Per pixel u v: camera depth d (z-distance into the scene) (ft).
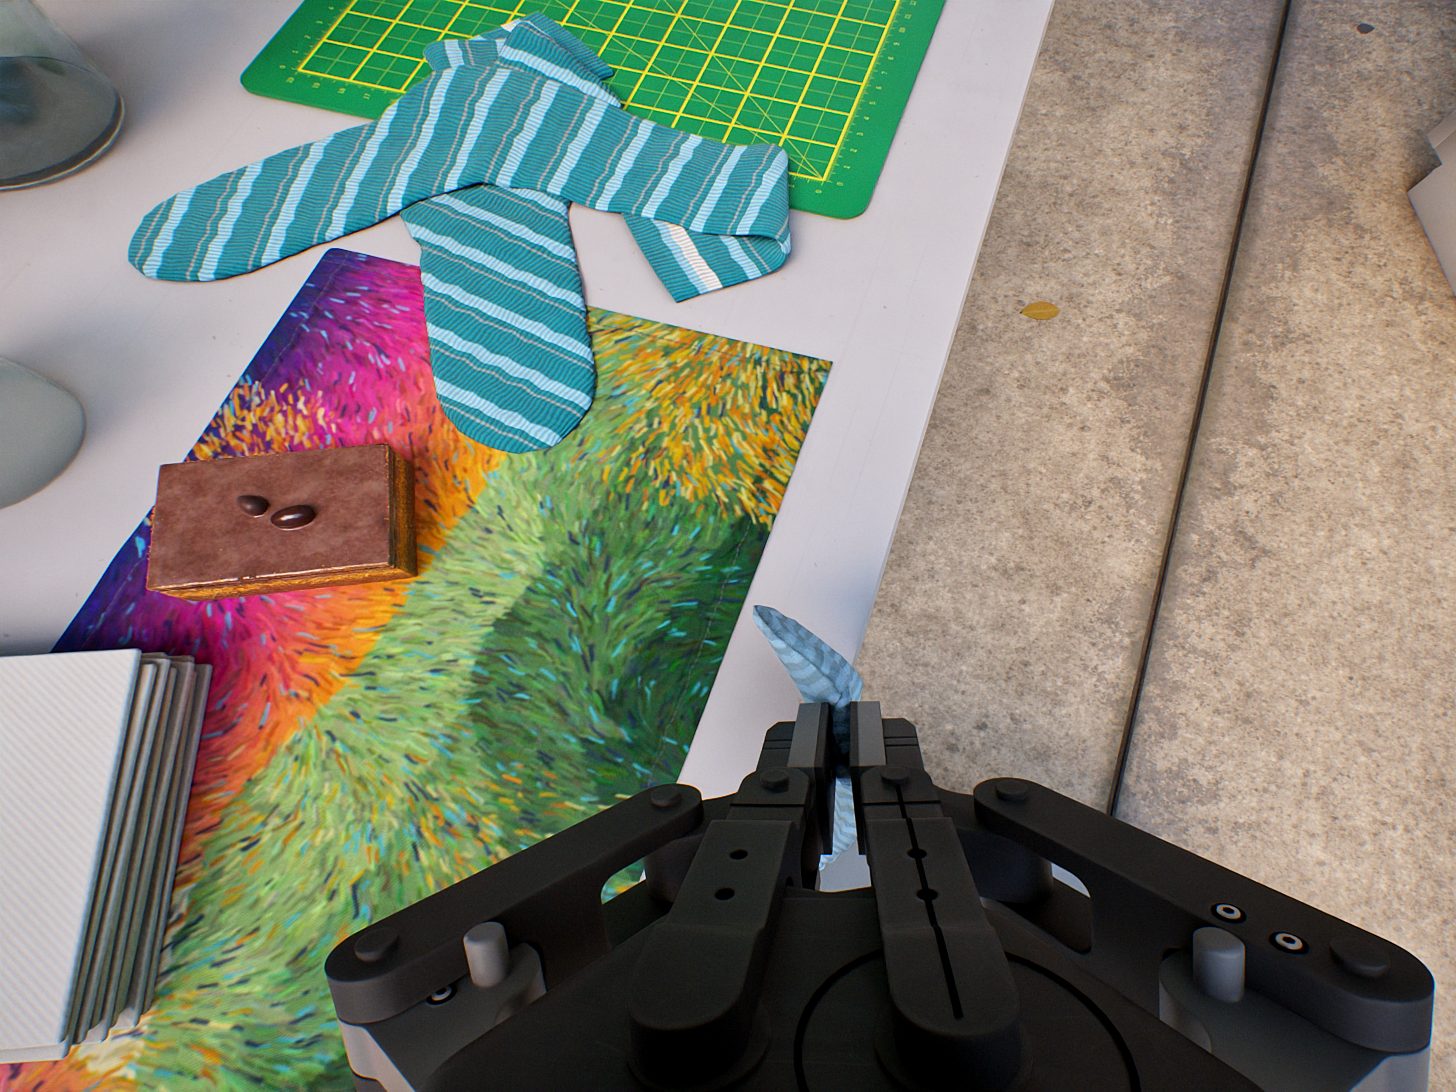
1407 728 3.144
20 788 0.695
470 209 1.076
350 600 0.876
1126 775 3.032
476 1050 0.260
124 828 0.707
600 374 0.999
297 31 1.196
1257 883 0.310
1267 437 3.624
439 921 0.329
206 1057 0.713
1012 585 3.304
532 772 0.817
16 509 0.904
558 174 1.091
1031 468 3.515
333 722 0.826
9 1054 0.632
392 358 0.996
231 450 0.939
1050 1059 0.237
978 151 1.172
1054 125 4.315
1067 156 4.233
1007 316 3.822
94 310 1.008
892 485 0.960
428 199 1.081
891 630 3.211
